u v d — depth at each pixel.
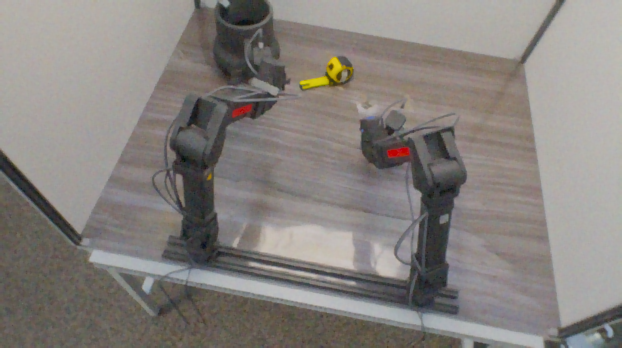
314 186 1.248
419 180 0.849
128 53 1.199
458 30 1.539
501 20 1.477
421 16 1.518
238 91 0.953
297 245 1.146
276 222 1.178
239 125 1.349
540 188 1.297
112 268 1.117
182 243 1.106
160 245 1.121
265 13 1.373
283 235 1.159
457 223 1.214
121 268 1.110
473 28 1.522
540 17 1.443
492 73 1.552
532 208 1.257
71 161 1.025
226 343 1.710
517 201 1.267
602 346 1.271
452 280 1.123
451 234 1.194
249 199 1.211
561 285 1.108
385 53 1.571
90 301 1.762
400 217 1.212
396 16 1.535
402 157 0.939
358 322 1.788
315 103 1.419
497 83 1.526
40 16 0.836
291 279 1.075
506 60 1.595
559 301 1.104
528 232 1.214
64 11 0.903
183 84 1.425
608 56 1.087
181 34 1.551
